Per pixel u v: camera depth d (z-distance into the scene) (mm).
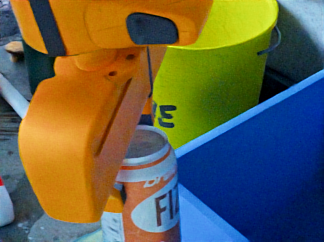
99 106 435
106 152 465
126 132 499
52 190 441
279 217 955
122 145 492
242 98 959
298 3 1008
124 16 412
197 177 799
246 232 923
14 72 1245
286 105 854
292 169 929
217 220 686
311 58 1032
